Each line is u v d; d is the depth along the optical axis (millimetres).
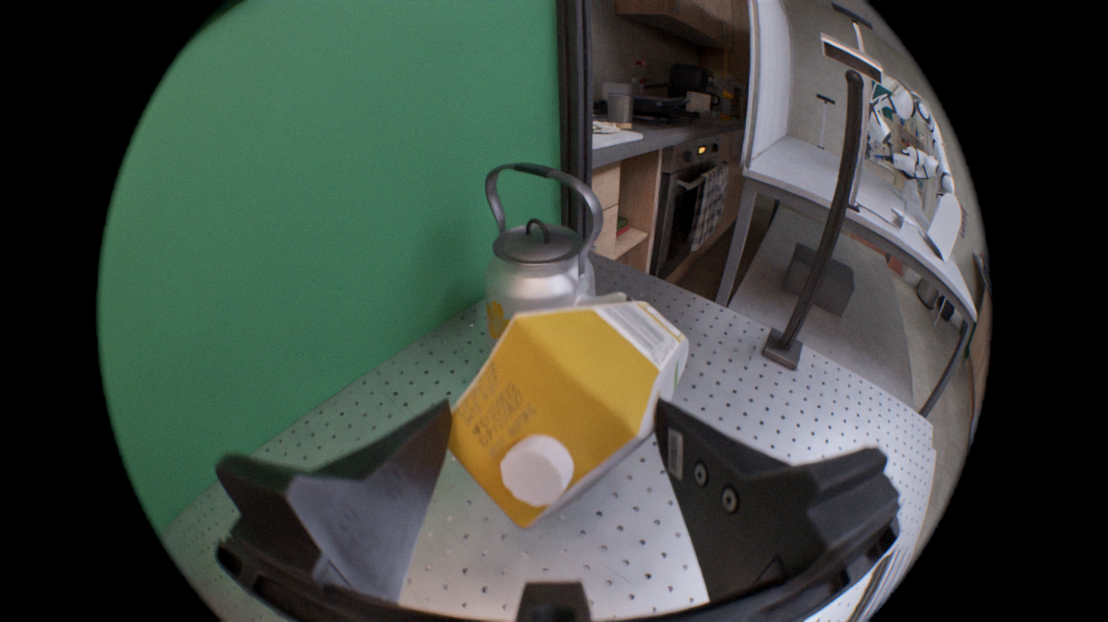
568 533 276
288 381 342
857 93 190
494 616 211
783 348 426
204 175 182
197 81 111
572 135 514
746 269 2001
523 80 426
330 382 394
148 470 130
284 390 340
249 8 102
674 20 1233
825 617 123
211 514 218
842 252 1758
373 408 392
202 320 229
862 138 581
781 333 451
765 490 56
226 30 97
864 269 1594
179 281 193
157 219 144
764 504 55
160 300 173
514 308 365
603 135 813
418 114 342
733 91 1764
